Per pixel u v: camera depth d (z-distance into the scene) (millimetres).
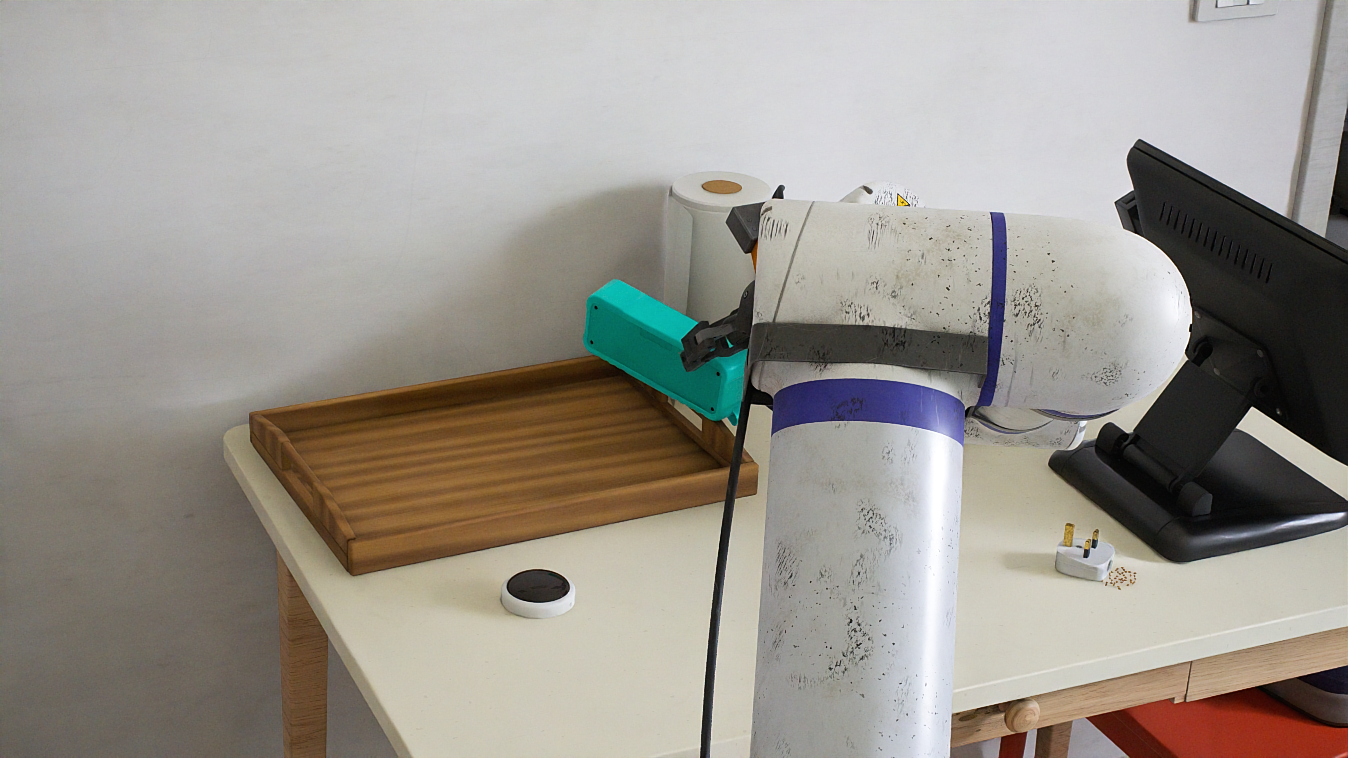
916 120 2575
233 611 2466
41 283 2232
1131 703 2124
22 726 2417
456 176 2370
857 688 1310
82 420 2307
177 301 2298
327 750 2588
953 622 1360
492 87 2346
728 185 2410
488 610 2042
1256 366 2222
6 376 2255
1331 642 2205
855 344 1364
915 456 1351
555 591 2039
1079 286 1367
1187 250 2218
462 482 2246
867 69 2522
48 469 2313
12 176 2179
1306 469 2368
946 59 2560
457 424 2363
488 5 2309
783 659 1334
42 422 2290
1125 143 2710
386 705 1895
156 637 2440
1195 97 2725
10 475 2299
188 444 2366
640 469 2287
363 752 2609
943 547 1354
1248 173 2806
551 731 1871
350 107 2291
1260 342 2188
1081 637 2042
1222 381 2330
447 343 2443
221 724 2516
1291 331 2111
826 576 1331
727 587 2097
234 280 2314
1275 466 2332
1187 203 2214
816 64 2493
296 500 2204
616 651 1988
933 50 2548
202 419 2361
